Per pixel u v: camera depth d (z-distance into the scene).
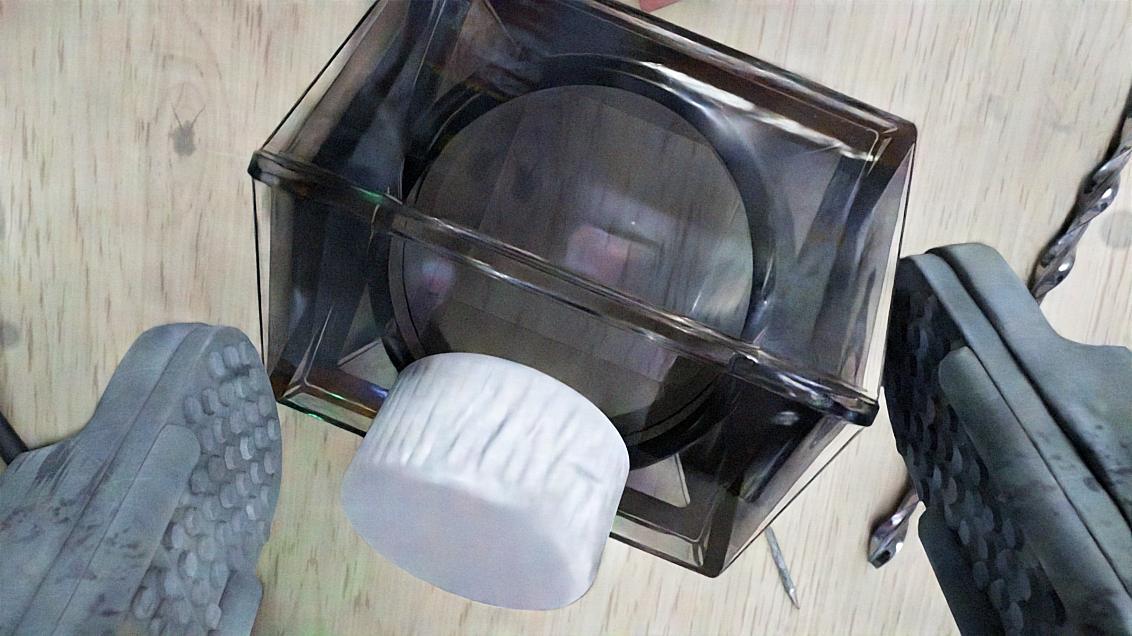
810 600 0.276
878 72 0.255
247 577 0.108
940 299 0.101
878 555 0.268
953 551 0.100
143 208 0.270
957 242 0.261
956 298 0.100
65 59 0.265
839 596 0.276
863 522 0.272
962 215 0.259
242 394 0.115
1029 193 0.258
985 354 0.092
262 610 0.285
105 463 0.091
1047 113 0.255
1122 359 0.088
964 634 0.095
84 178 0.269
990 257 0.105
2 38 0.265
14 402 0.279
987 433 0.085
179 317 0.274
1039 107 0.255
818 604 0.276
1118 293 0.260
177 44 0.263
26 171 0.270
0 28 0.265
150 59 0.264
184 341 0.109
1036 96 0.254
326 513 0.280
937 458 0.106
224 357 0.112
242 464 0.115
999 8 0.252
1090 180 0.253
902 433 0.118
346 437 0.276
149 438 0.094
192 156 0.267
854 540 0.273
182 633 0.096
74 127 0.268
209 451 0.106
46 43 0.265
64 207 0.271
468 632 0.283
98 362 0.277
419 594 0.282
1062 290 0.261
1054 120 0.255
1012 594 0.089
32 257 0.273
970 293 0.100
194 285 0.272
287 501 0.280
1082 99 0.254
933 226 0.260
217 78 0.264
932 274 0.104
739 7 0.255
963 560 0.099
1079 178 0.257
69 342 0.276
